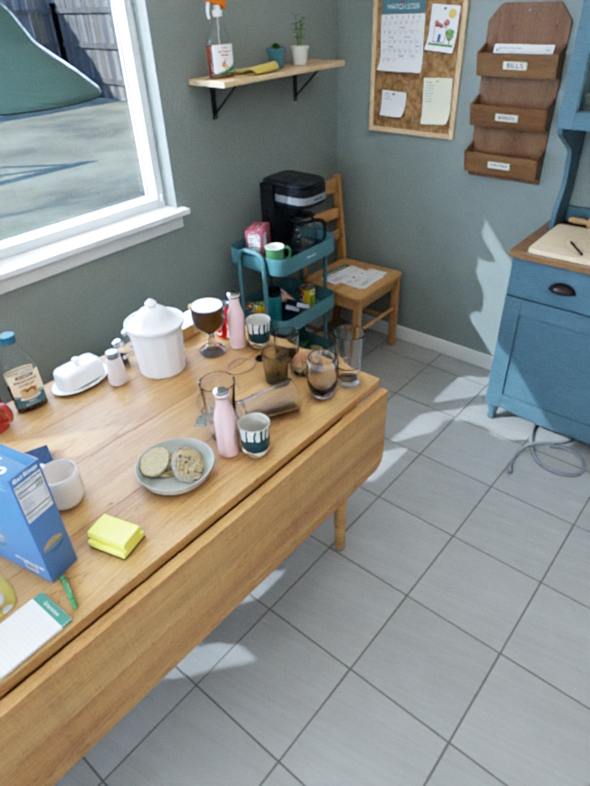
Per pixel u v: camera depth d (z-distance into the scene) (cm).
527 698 167.7
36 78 93.9
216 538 129.4
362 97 284.0
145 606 118.1
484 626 186.9
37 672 104.1
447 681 172.6
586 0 183.2
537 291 227.2
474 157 254.6
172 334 169.2
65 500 129.4
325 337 304.1
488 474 244.0
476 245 281.6
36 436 155.3
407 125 274.7
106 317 232.3
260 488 140.5
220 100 237.6
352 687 172.1
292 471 145.2
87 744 119.5
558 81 226.0
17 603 112.6
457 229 284.1
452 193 277.1
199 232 254.1
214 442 150.7
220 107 233.8
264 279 249.3
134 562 119.8
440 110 261.2
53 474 134.6
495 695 168.7
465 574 203.4
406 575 203.9
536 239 232.5
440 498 233.6
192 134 232.9
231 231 268.9
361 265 317.1
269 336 187.1
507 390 258.5
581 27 187.3
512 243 269.5
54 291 210.8
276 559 155.5
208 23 220.6
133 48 208.6
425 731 161.3
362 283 297.4
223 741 161.0
